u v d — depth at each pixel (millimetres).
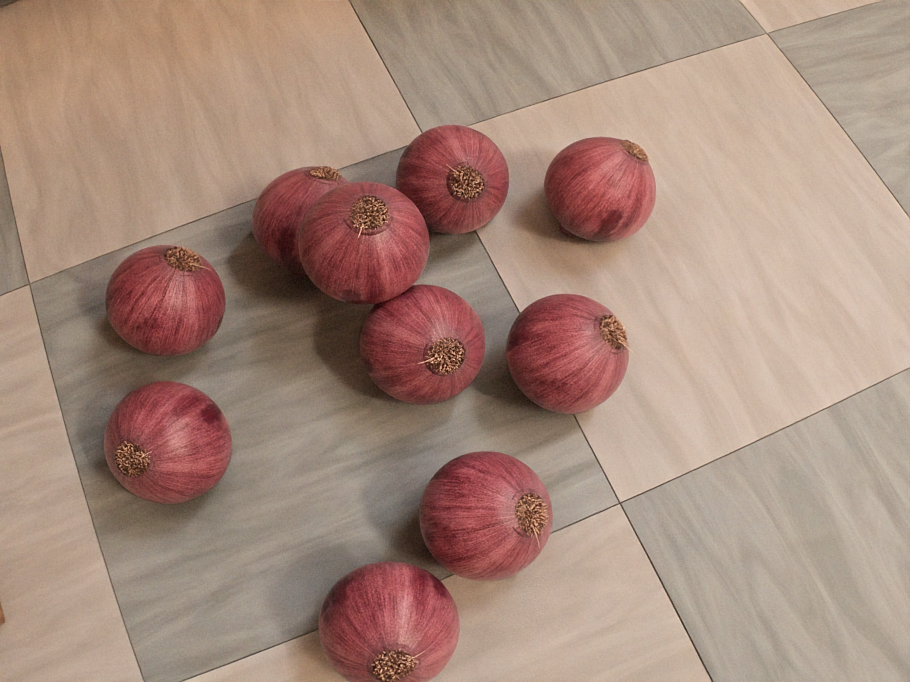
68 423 535
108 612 487
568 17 675
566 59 656
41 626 482
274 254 533
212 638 482
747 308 569
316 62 655
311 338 560
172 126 630
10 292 574
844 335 562
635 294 573
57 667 473
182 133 627
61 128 631
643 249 587
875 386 546
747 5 684
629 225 544
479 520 441
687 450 530
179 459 461
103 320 565
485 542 441
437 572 499
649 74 651
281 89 644
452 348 485
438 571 499
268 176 611
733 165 617
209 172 613
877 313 568
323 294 573
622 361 495
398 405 541
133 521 510
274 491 518
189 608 489
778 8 684
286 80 647
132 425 460
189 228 594
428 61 655
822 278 579
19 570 496
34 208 601
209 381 547
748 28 673
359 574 442
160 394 473
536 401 504
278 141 624
